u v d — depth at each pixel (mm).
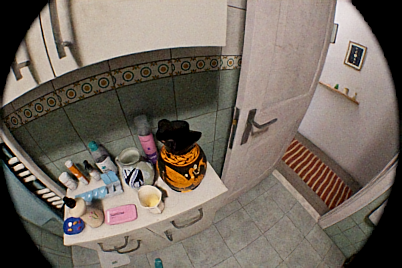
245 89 402
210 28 220
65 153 382
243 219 1084
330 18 401
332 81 1299
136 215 375
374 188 421
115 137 469
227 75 545
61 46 100
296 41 389
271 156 1014
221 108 645
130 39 174
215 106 620
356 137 1145
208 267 761
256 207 1168
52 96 266
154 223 375
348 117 1215
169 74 434
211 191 470
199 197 452
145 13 158
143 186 395
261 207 1162
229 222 1070
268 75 416
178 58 415
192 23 201
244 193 1299
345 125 1281
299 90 626
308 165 1520
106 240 350
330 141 1559
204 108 597
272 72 431
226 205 1206
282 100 592
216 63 488
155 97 460
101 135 433
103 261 670
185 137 441
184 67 443
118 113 424
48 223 489
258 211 1133
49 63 121
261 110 525
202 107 588
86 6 105
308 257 681
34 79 115
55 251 469
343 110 1265
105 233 316
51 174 380
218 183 496
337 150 1463
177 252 857
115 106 405
